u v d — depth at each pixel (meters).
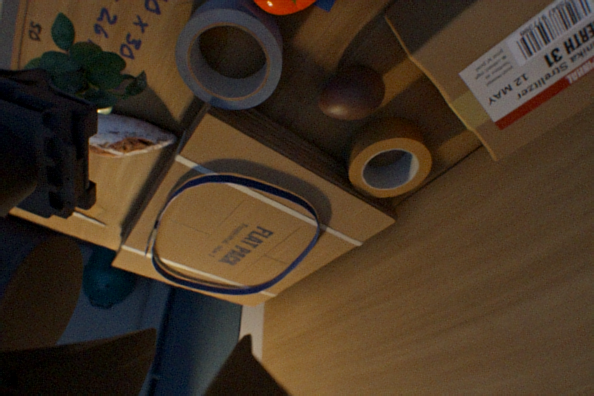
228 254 0.583
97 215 0.585
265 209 0.487
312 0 0.278
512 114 0.294
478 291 0.386
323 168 0.450
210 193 0.458
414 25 0.270
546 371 0.287
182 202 0.473
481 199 0.432
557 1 0.212
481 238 0.410
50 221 0.599
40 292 0.115
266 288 0.656
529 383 0.295
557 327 0.296
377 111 0.421
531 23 0.228
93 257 2.003
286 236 0.541
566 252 0.316
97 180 0.514
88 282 1.900
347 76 0.343
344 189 0.458
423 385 0.394
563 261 0.316
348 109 0.352
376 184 0.469
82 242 2.260
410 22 0.277
